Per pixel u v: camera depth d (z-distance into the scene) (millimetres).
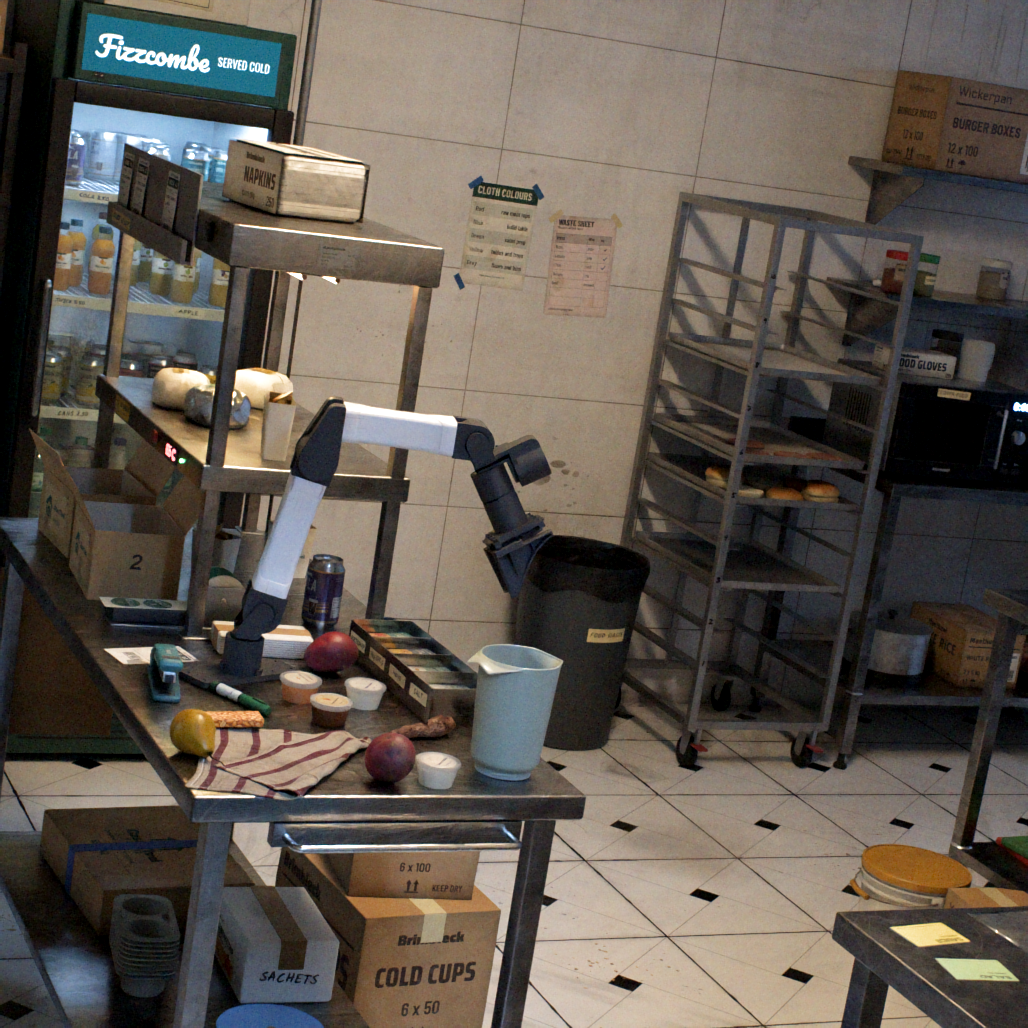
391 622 3675
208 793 2892
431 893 4209
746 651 6948
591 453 6532
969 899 4748
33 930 3904
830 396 6831
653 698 6378
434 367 6249
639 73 6277
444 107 6060
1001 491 6419
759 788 6174
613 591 6122
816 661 6735
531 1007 4502
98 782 5388
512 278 6277
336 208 3729
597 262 6376
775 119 6498
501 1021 3196
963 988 2644
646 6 6232
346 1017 3759
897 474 6419
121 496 3986
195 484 3552
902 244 6796
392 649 3549
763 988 4788
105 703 4405
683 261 6411
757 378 5979
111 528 3929
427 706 3334
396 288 6139
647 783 6059
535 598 6171
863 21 6536
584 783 5973
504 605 6543
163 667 3223
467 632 6515
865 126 6632
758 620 6937
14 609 4203
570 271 6347
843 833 5904
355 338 6127
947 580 7206
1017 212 6944
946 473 6402
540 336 6363
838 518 6963
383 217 6069
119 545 3717
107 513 3920
